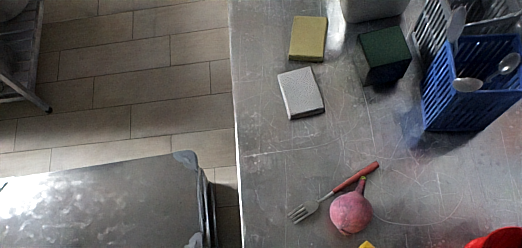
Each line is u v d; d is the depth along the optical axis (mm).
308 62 746
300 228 656
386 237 633
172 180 1291
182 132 1730
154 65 1854
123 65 1878
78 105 1846
